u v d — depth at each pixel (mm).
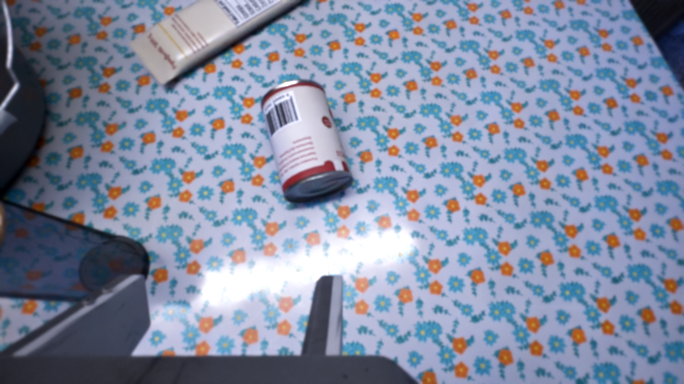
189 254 401
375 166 441
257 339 376
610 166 452
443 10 521
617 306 399
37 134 416
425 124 462
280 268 400
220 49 472
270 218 417
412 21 513
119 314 114
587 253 416
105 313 107
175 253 401
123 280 122
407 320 387
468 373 373
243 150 442
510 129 463
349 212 422
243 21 471
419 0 525
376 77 481
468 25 514
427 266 405
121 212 413
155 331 375
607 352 383
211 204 420
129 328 119
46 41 482
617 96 484
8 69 354
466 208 428
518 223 425
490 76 488
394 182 436
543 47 506
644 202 438
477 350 380
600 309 397
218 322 380
